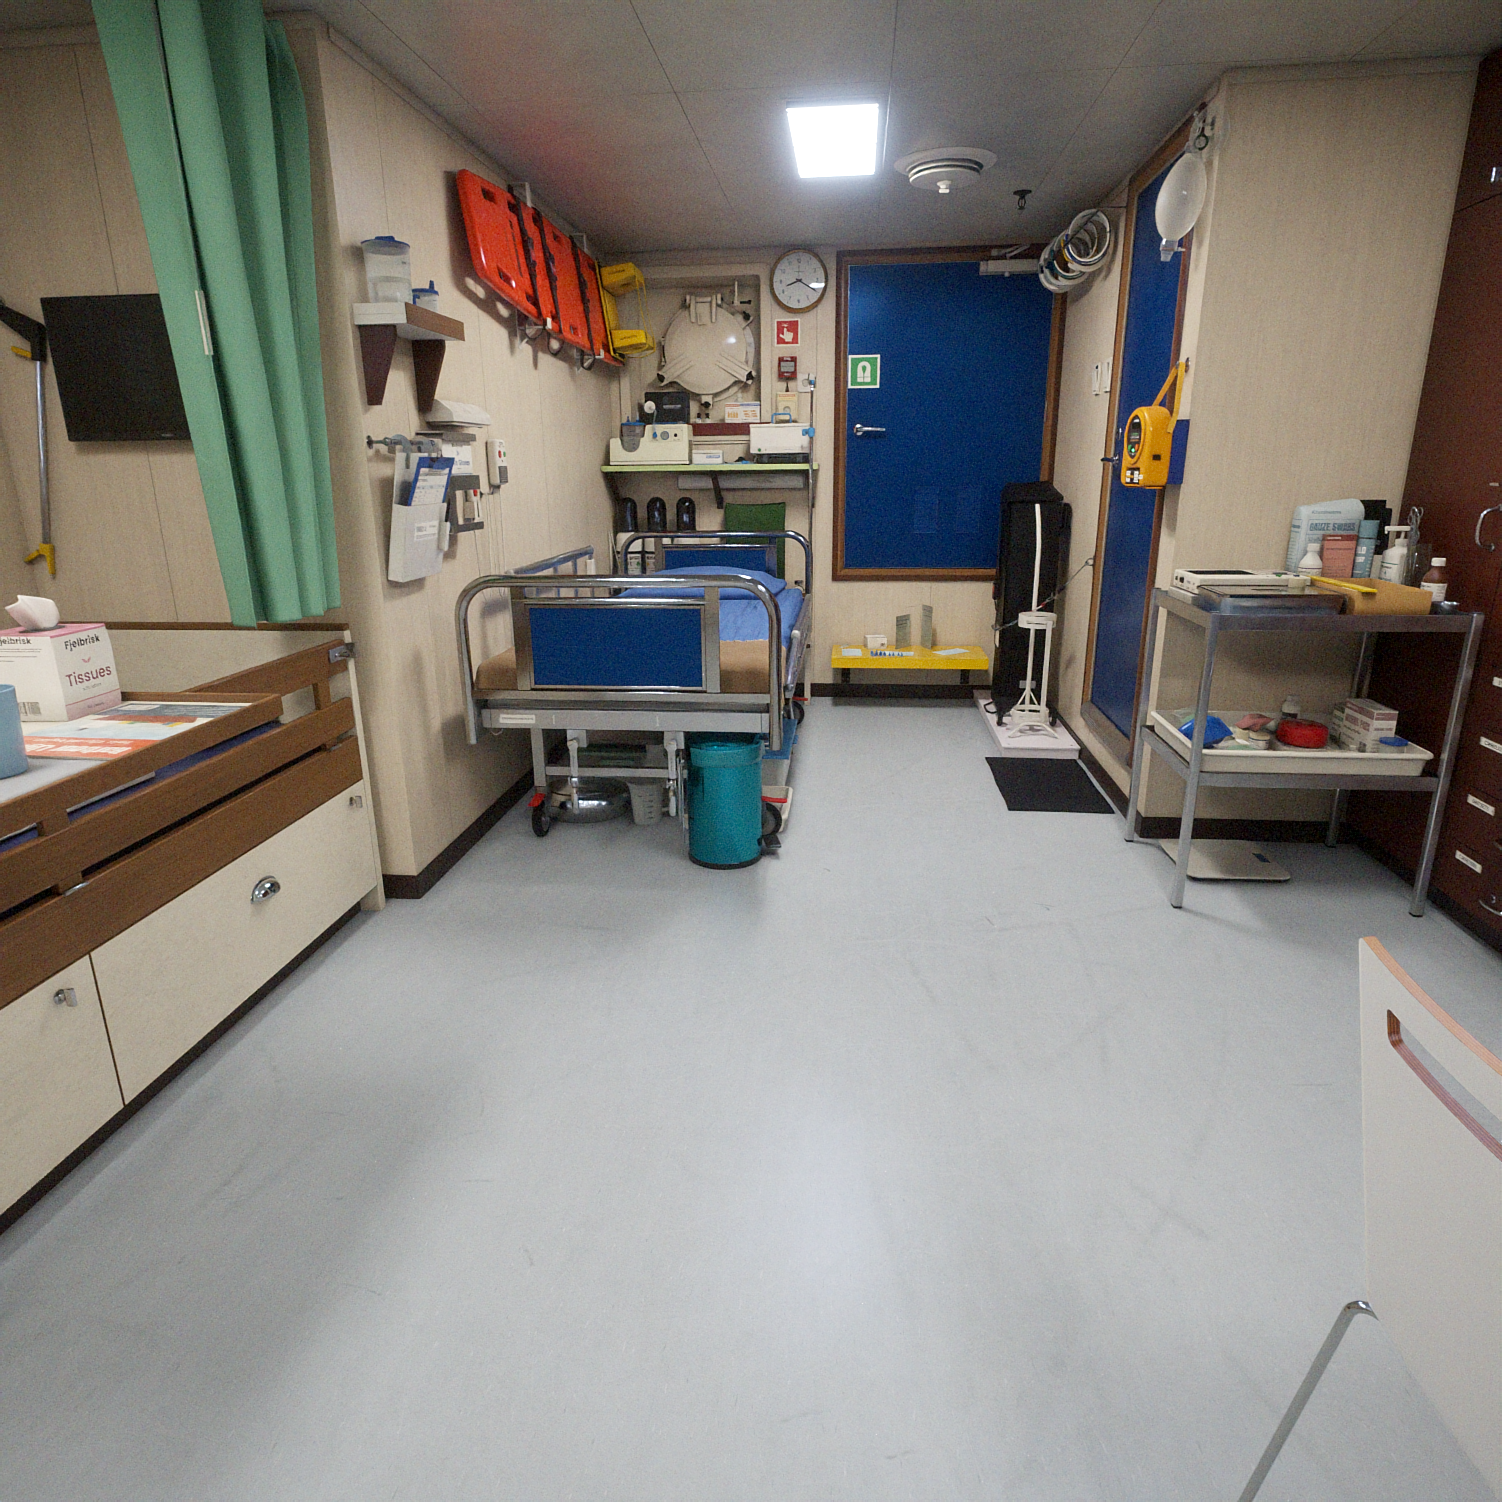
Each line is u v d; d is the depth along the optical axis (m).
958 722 4.627
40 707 1.370
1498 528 2.377
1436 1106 0.678
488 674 2.900
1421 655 2.688
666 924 2.623
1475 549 2.463
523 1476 1.192
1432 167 2.570
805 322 4.654
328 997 2.280
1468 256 2.516
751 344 4.896
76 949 1.647
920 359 4.654
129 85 1.873
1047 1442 1.225
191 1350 1.368
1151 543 3.092
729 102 2.751
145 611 2.636
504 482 3.305
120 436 2.441
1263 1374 1.312
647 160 3.263
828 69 2.529
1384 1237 0.816
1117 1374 1.315
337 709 2.469
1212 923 2.590
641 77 2.566
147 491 2.537
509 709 2.913
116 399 2.414
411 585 2.711
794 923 2.620
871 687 5.124
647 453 4.667
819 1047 2.061
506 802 3.478
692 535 4.674
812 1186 1.664
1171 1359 1.336
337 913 2.488
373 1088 1.943
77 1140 1.657
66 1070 1.631
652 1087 1.935
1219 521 2.881
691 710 2.869
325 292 2.343
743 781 2.905
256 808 2.139
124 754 1.163
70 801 1.078
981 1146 1.757
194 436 2.048
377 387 2.432
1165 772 3.116
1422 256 2.631
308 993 2.299
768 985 2.309
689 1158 1.735
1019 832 3.243
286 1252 1.538
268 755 2.181
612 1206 1.625
